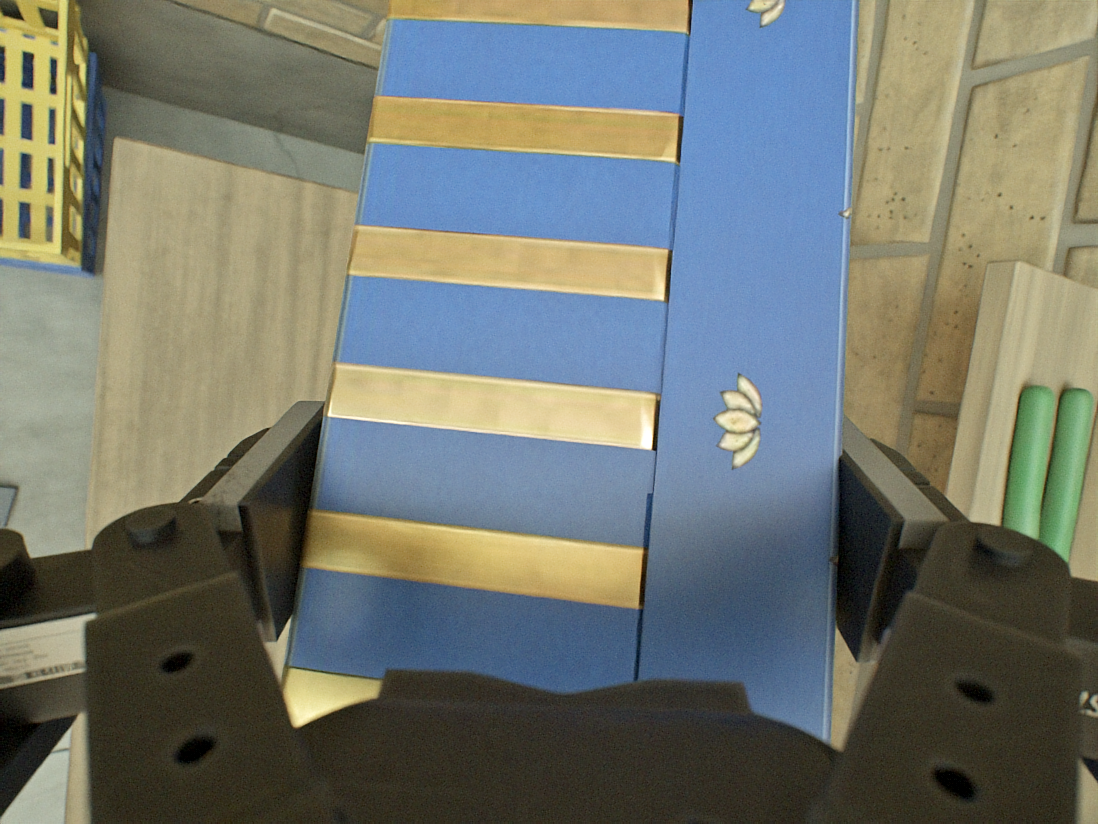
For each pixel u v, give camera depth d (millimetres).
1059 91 404
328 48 860
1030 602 63
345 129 1196
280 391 514
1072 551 364
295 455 96
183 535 74
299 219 504
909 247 482
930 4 477
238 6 777
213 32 855
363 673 93
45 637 70
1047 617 61
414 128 106
